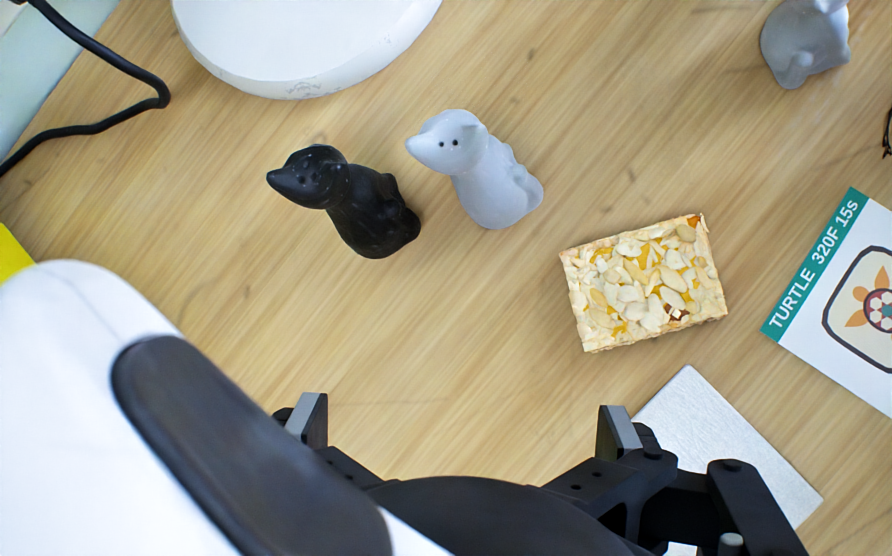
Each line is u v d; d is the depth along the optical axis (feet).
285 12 1.899
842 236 1.607
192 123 2.030
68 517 0.235
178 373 0.278
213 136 2.009
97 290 0.280
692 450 1.625
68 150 2.125
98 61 2.133
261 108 1.983
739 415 1.611
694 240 1.638
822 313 1.601
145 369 0.262
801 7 1.357
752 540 0.619
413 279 1.833
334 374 1.856
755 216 1.660
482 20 1.861
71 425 0.236
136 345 0.273
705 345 1.658
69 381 0.238
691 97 1.720
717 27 1.721
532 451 1.724
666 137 1.725
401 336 1.826
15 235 2.141
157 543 0.230
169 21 2.086
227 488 0.254
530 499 0.487
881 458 1.544
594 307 1.670
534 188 1.714
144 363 0.264
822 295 1.605
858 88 1.632
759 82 1.686
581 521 0.489
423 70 1.884
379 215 1.725
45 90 2.172
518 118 1.813
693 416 1.632
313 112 1.945
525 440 1.730
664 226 1.656
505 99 1.826
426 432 1.787
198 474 0.243
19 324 0.242
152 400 0.253
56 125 2.146
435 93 1.870
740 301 1.649
